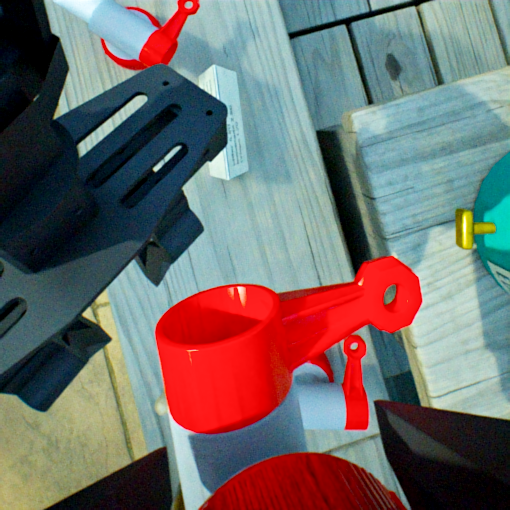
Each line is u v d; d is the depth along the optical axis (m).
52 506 0.069
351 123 0.317
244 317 0.125
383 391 0.424
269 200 0.428
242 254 0.423
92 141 0.421
